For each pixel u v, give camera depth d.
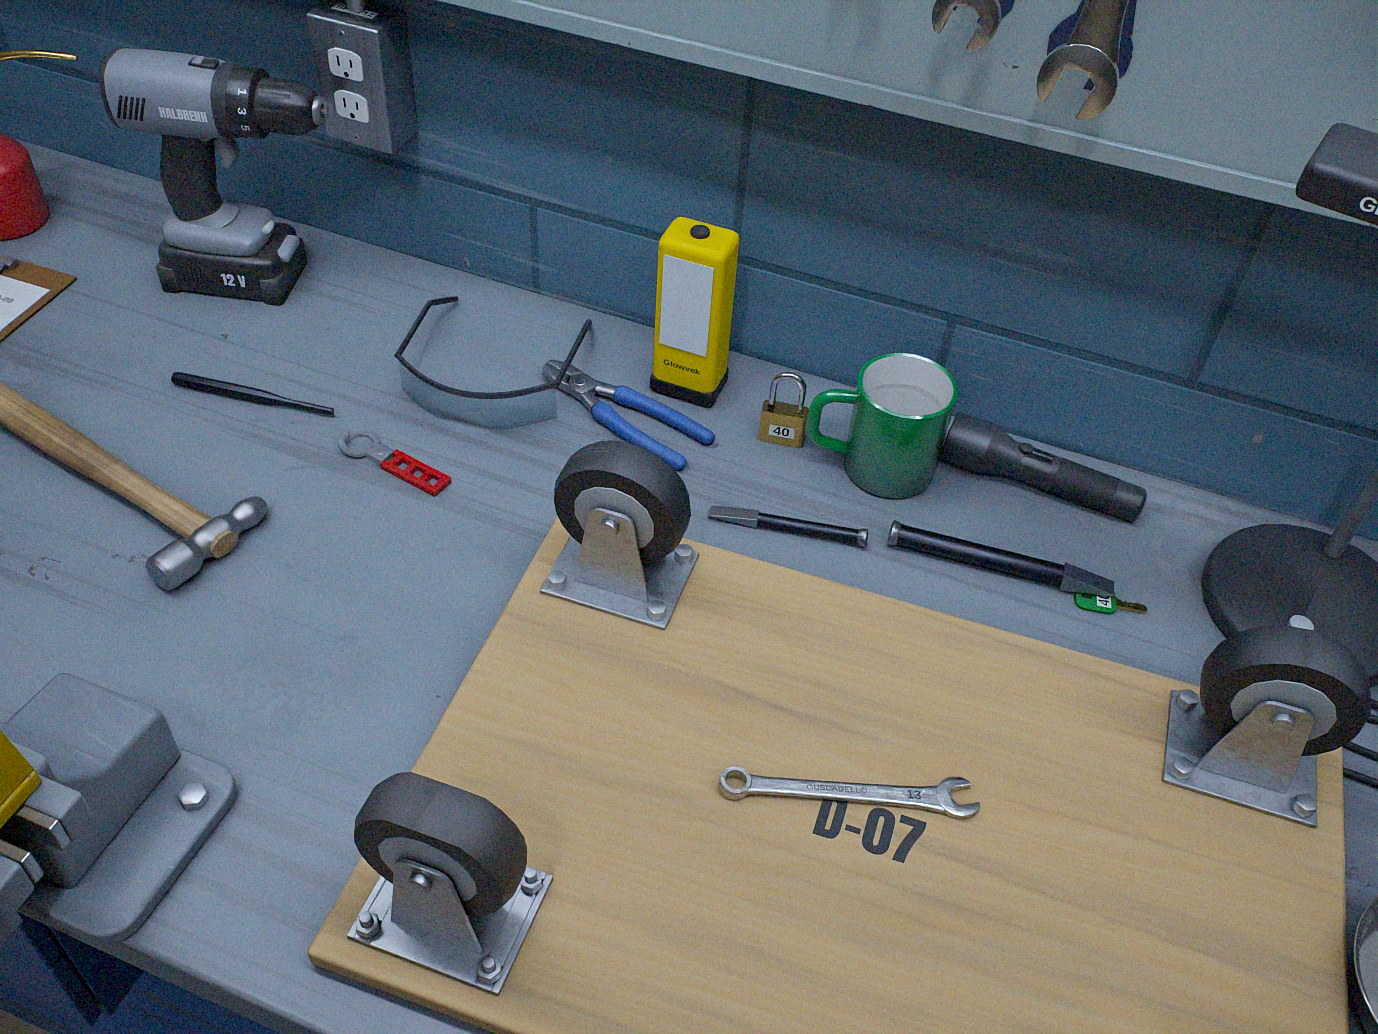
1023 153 0.964
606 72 1.056
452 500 1.047
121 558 0.986
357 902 0.782
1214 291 0.980
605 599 0.950
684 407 1.141
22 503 1.020
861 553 1.029
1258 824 0.848
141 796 0.819
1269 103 0.826
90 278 1.226
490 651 0.917
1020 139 0.902
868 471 1.059
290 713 0.896
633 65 1.042
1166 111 0.854
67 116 1.340
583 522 0.918
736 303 1.165
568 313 1.227
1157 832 0.840
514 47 1.074
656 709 0.889
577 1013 0.741
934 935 0.784
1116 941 0.787
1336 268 0.932
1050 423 1.121
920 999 0.756
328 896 0.803
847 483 1.085
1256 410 1.035
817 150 1.029
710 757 0.864
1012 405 1.123
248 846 0.824
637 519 0.896
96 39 1.251
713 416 1.135
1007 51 0.868
